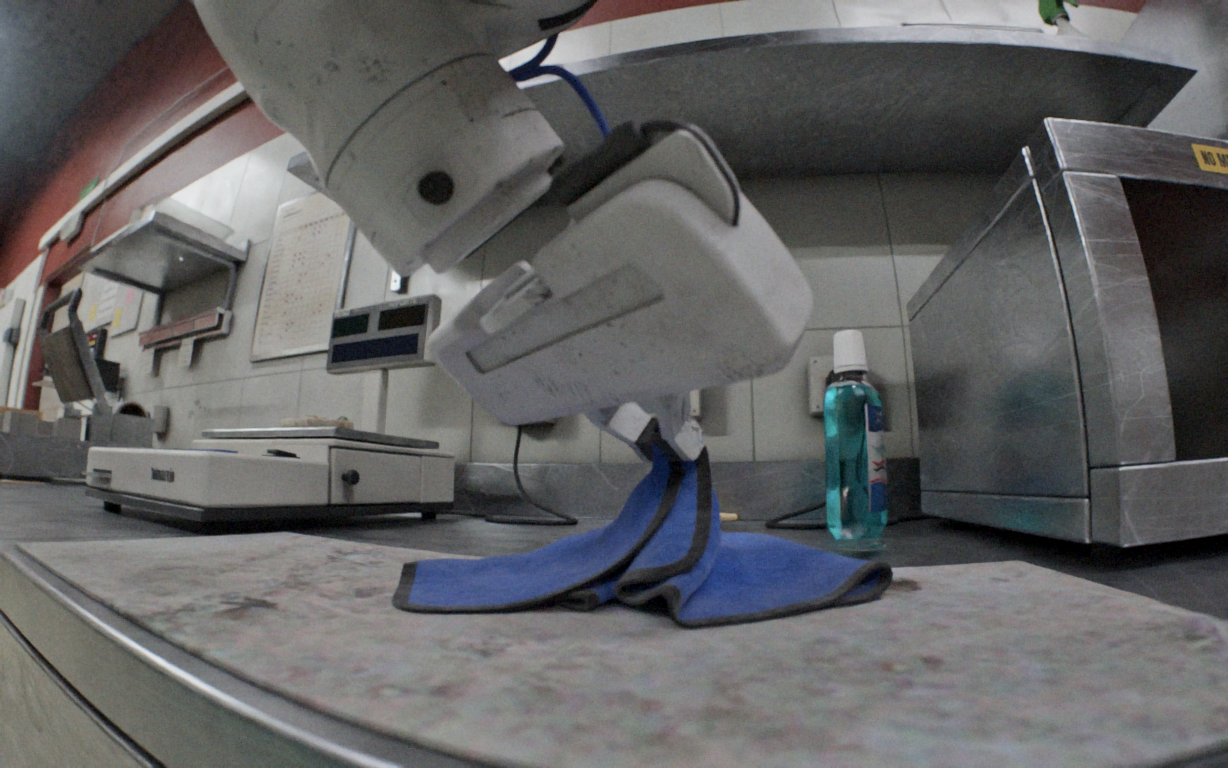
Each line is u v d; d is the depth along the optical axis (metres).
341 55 0.127
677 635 0.172
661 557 0.208
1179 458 0.423
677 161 0.131
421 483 0.646
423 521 0.637
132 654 0.105
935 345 0.500
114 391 1.247
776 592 0.220
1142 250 0.325
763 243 0.147
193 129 1.411
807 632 0.168
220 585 0.187
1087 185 0.223
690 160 0.129
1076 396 0.245
